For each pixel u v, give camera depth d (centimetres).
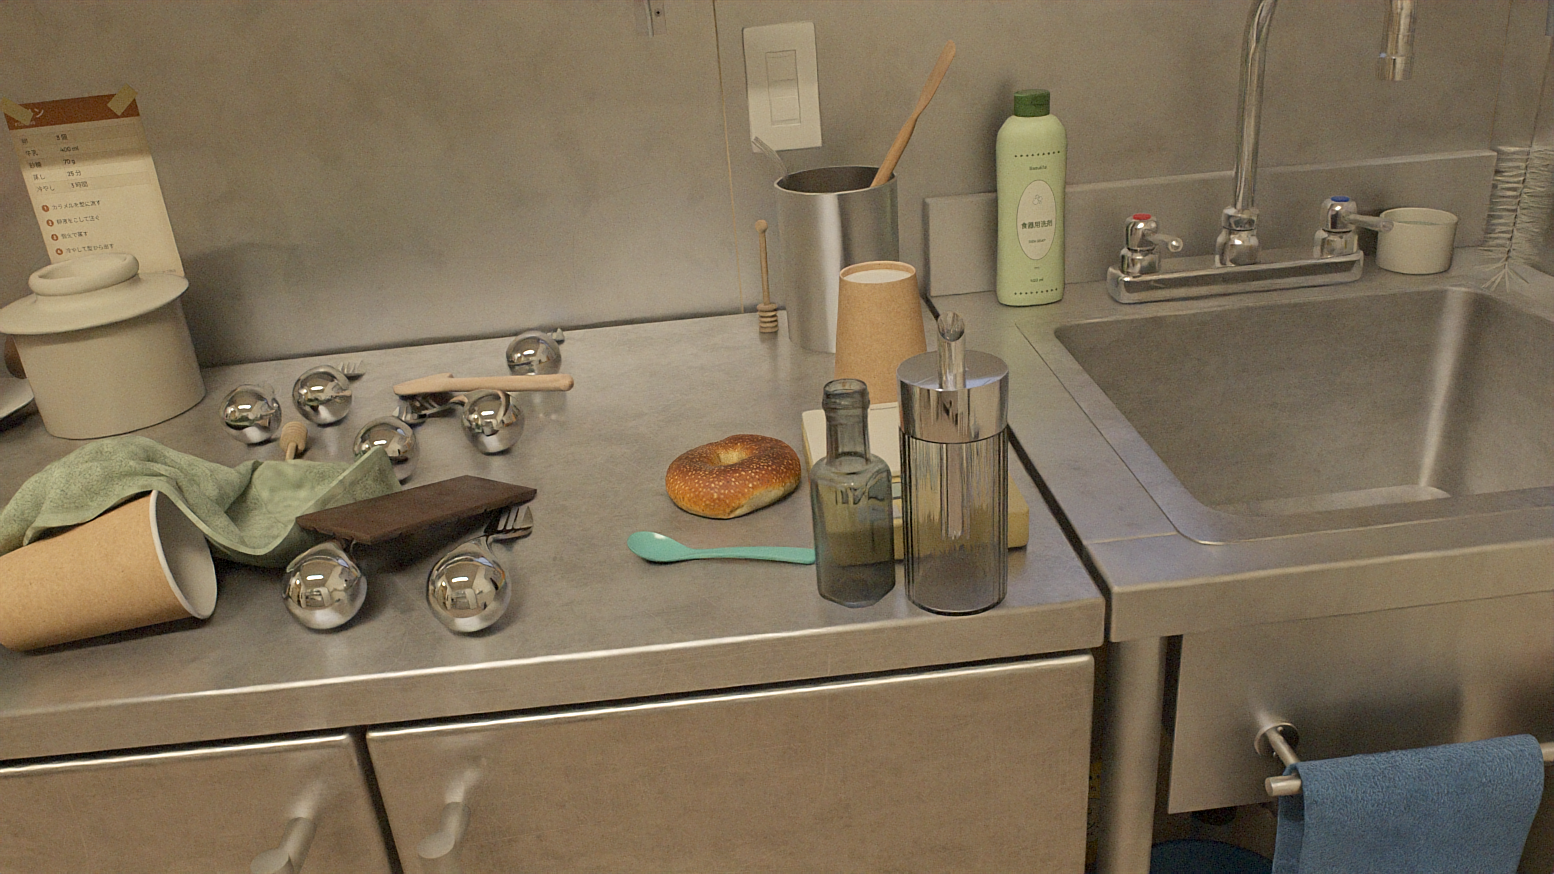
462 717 71.6
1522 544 72.2
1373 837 75.2
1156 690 78.1
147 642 74.3
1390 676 78.1
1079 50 116.9
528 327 124.6
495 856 75.2
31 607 71.1
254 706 69.3
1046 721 73.8
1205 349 115.8
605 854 75.7
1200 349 115.8
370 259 120.5
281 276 120.5
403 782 72.3
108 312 103.5
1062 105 119.0
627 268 122.8
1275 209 122.6
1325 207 116.4
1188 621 72.7
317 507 79.7
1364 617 76.0
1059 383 100.5
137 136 113.8
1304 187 121.8
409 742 71.1
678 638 70.2
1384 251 120.5
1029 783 75.7
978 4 114.4
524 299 123.3
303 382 102.6
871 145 119.3
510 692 70.1
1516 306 108.4
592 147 117.5
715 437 96.0
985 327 114.5
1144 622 72.4
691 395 104.6
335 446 100.5
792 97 116.2
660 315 125.1
